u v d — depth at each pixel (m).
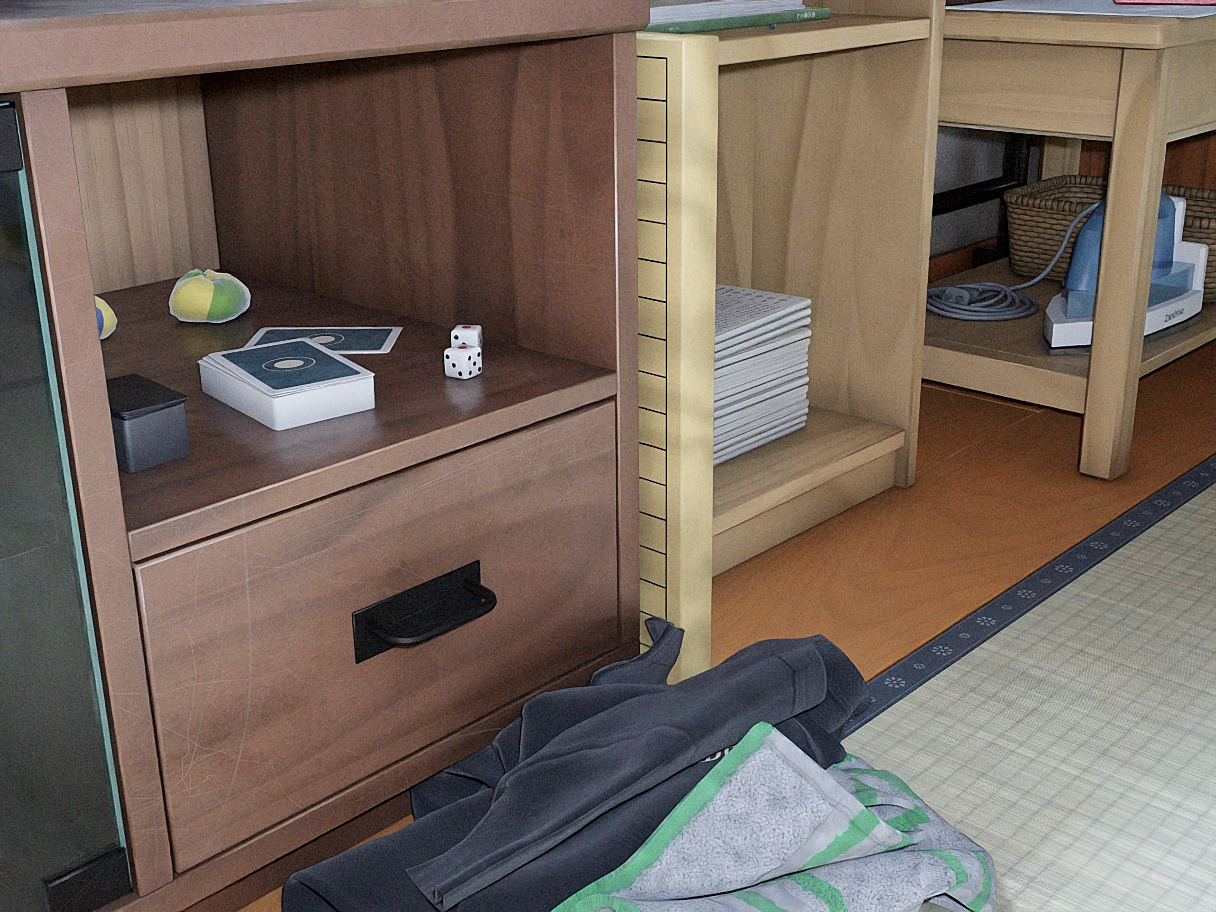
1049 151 1.782
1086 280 1.377
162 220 1.035
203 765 0.676
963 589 1.113
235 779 0.691
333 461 0.696
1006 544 1.190
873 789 0.774
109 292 1.014
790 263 1.325
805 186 1.292
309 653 0.707
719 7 1.098
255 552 0.669
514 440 0.777
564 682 0.855
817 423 1.304
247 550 0.666
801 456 1.226
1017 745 0.907
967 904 0.733
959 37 1.246
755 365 1.212
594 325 0.829
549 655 0.839
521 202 0.843
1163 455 1.377
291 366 0.775
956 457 1.379
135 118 1.002
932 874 0.712
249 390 0.751
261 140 1.002
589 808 0.680
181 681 0.656
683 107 0.786
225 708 0.677
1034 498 1.281
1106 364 1.284
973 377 1.387
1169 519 1.236
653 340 0.845
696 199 0.811
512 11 0.698
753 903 0.704
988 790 0.862
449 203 0.886
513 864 0.675
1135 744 0.907
